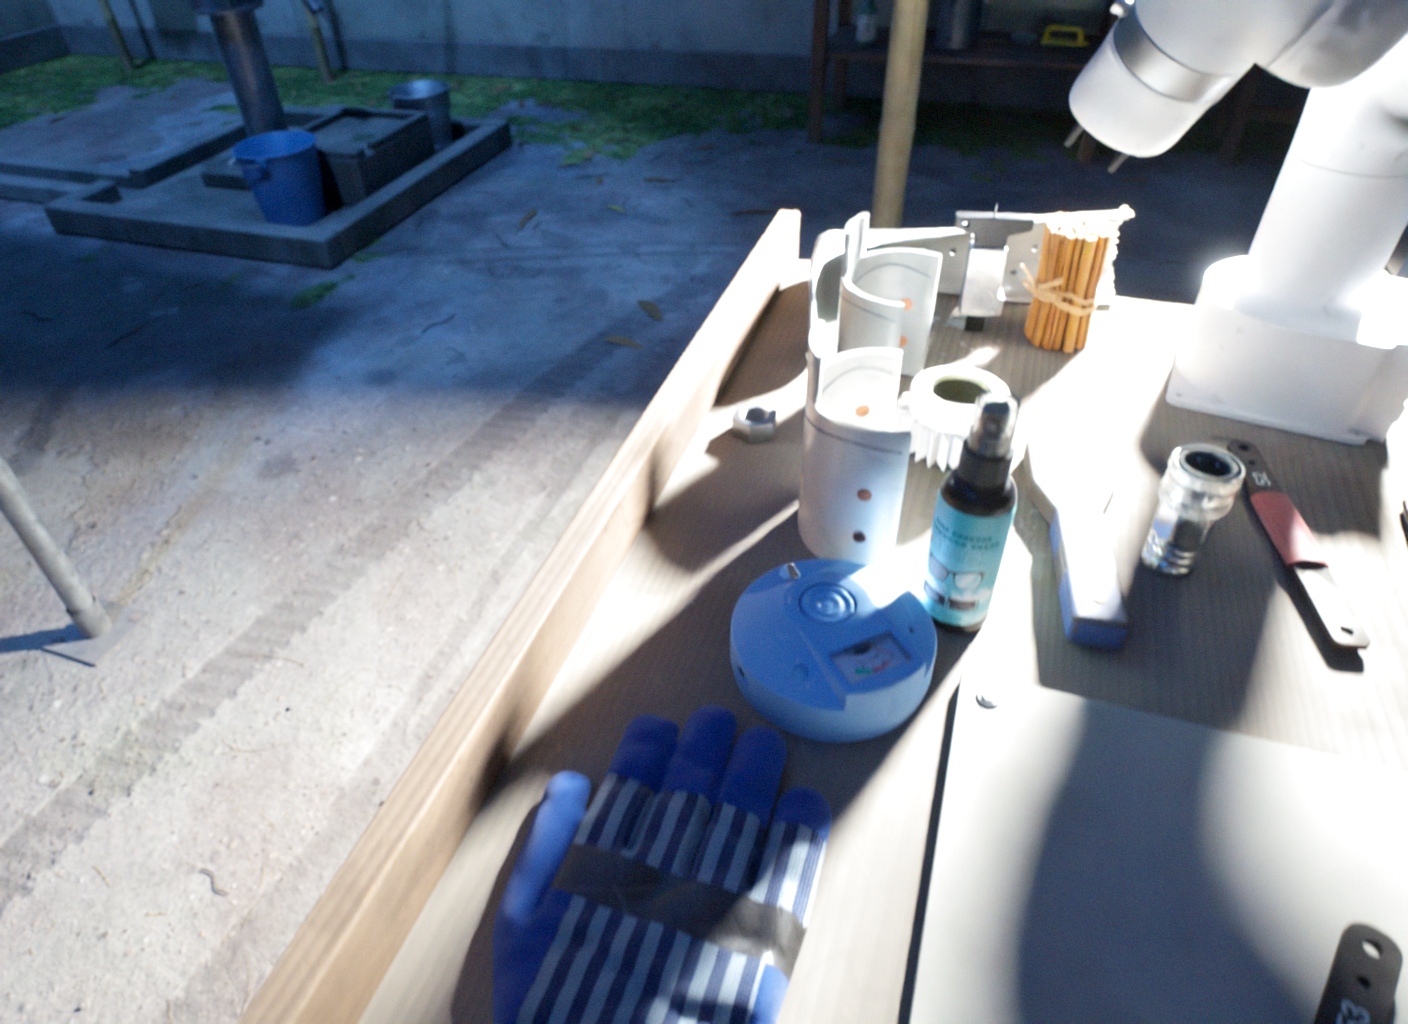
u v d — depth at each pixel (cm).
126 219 295.6
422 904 39.6
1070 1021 34.5
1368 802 41.1
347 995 35.0
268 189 285.8
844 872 40.5
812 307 71.2
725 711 45.5
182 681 152.0
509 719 44.8
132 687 151.4
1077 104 57.2
